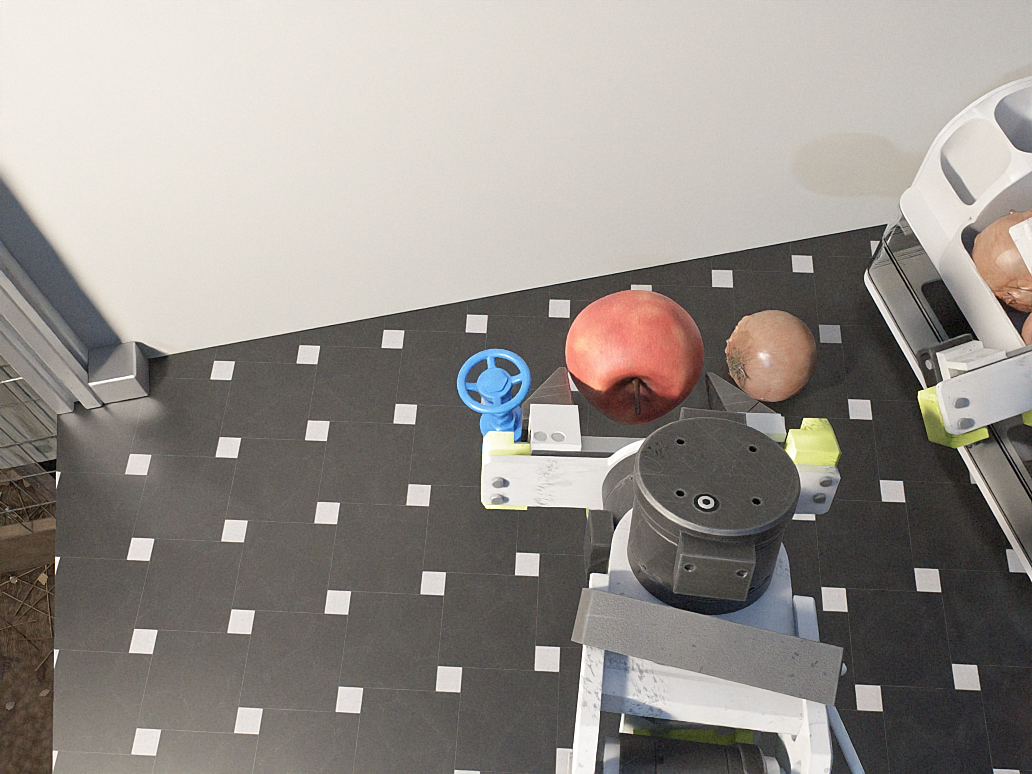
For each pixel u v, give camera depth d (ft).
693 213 2.890
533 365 2.946
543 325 3.007
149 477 2.816
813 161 2.787
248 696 2.536
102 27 1.965
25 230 2.415
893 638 2.561
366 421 2.877
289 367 2.964
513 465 1.523
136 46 2.019
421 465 2.811
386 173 2.489
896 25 2.388
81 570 2.698
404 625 2.608
